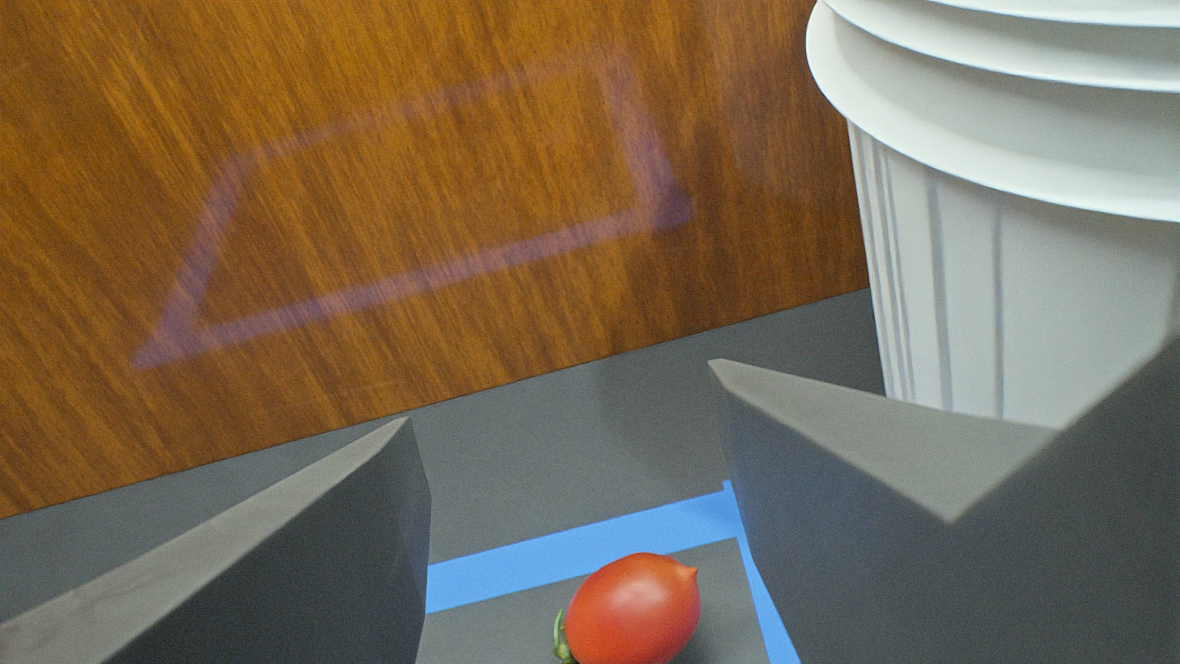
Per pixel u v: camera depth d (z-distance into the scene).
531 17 0.532
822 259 0.655
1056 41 0.248
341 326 0.646
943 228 0.324
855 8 0.303
